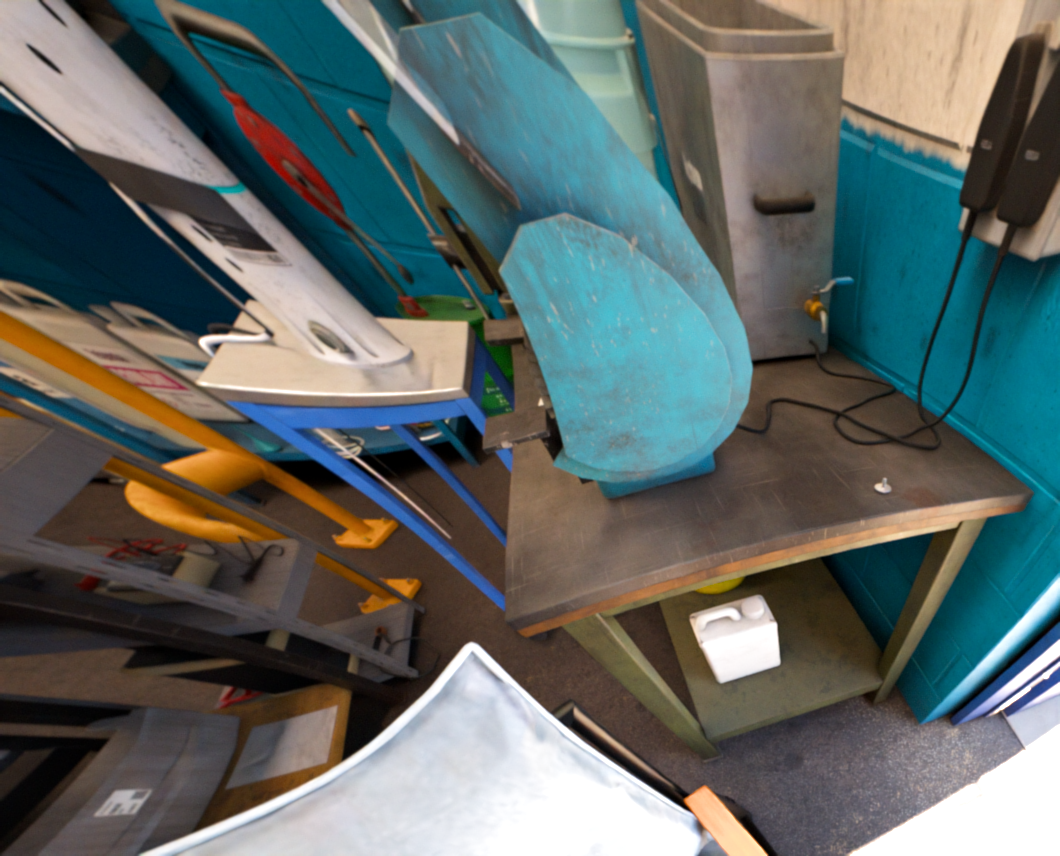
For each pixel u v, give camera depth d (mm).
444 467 948
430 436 1784
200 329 1706
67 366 1185
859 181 513
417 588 1527
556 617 388
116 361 1627
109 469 972
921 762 1210
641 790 435
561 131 183
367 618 1345
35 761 984
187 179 517
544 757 295
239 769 966
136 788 868
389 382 602
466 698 244
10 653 869
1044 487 472
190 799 907
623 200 198
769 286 518
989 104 316
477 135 179
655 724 1258
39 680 1312
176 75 1411
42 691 1293
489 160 183
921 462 477
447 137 171
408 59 170
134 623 782
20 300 1555
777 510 425
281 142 1317
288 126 1460
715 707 1071
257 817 208
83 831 816
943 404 556
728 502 432
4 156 1483
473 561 1603
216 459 1322
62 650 878
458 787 248
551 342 218
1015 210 309
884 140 469
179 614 902
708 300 239
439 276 1680
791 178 448
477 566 1587
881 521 431
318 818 213
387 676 1243
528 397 598
